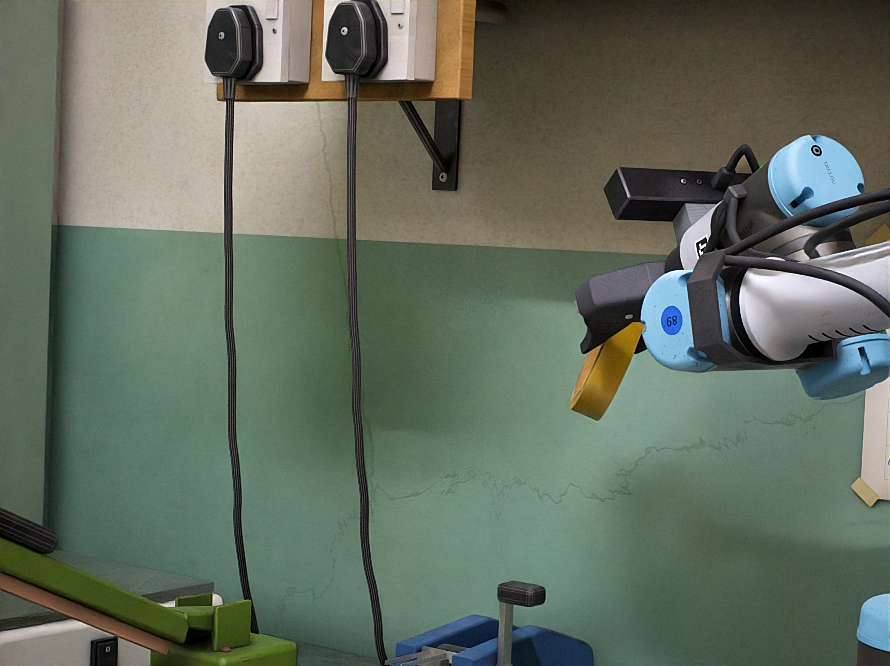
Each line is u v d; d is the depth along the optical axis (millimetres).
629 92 1645
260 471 1918
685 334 1148
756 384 1575
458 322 1762
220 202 1946
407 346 1799
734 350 1133
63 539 2101
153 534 2014
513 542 1728
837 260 1096
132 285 2027
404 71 1447
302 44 1544
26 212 2000
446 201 1769
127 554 2039
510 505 1730
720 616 1599
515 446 1725
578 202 1679
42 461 2040
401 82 1496
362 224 1831
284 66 1528
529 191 1711
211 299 1956
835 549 1534
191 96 1969
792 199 1232
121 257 2036
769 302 1125
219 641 1496
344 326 1847
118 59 2035
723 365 1151
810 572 1548
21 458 2017
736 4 1580
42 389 2034
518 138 1718
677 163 1617
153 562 2015
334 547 1860
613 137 1656
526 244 1714
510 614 1531
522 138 1715
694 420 1611
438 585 1782
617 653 1662
